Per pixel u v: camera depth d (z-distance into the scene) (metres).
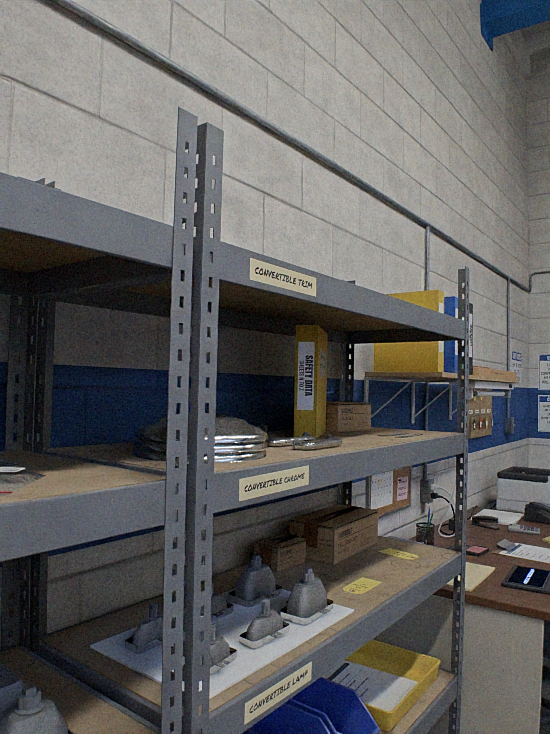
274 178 1.772
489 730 1.784
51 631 1.144
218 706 0.873
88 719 0.822
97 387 1.245
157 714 0.852
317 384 1.482
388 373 2.099
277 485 0.980
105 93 1.262
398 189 2.511
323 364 1.624
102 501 0.692
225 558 1.576
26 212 0.615
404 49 2.595
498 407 3.750
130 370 1.319
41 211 0.629
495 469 3.691
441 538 2.561
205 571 0.832
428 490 2.647
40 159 1.135
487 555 2.296
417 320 1.472
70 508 0.656
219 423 1.023
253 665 0.999
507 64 4.118
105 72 1.261
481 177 3.511
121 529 0.715
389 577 1.513
